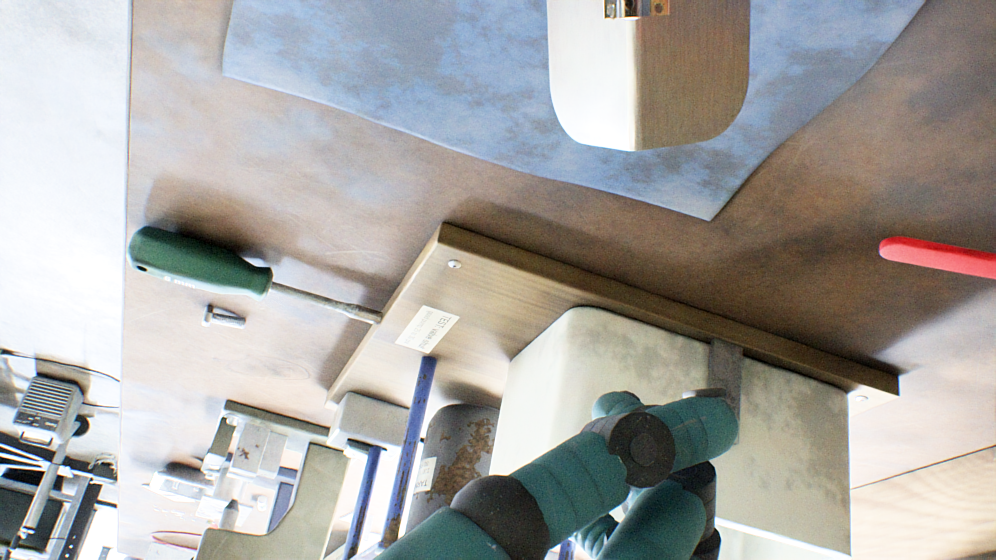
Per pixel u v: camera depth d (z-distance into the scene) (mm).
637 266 641
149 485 1484
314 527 1043
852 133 486
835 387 705
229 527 1022
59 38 1990
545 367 673
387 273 713
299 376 942
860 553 911
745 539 769
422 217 632
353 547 851
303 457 1085
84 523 5110
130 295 834
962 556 795
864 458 878
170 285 800
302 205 645
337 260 708
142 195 671
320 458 1078
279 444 1074
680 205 565
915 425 793
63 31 1967
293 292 733
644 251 622
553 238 627
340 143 573
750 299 654
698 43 390
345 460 1088
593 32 395
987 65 430
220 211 672
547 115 514
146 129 595
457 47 478
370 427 893
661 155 527
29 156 2445
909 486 878
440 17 461
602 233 612
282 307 801
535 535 185
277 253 715
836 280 614
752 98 474
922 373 708
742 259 611
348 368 860
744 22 399
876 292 618
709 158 522
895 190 521
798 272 613
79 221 2724
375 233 662
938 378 711
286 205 649
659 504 209
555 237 626
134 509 1686
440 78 502
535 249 644
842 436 687
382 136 559
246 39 498
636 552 195
